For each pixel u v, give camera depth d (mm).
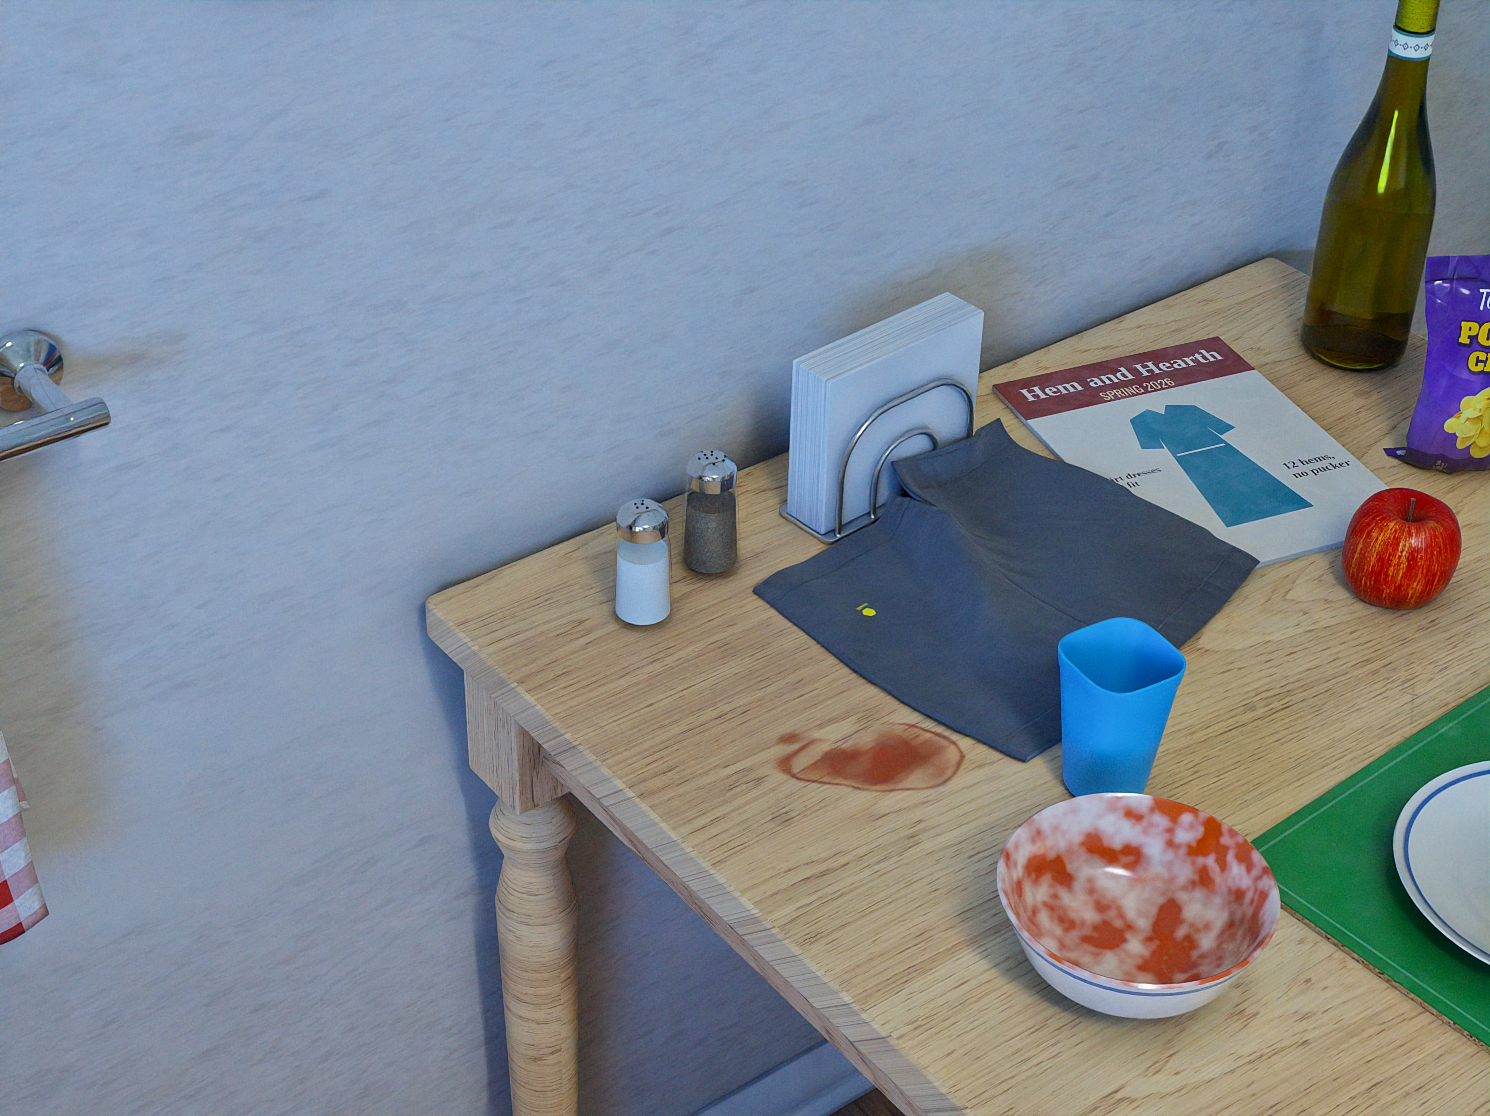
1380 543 1582
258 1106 1767
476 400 1563
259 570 1520
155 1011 1654
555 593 1608
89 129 1298
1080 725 1411
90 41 1273
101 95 1292
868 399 1625
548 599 1602
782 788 1453
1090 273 1892
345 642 1595
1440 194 2145
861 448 1645
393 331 1493
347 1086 1818
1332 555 1661
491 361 1554
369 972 1770
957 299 1680
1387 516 1586
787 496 1706
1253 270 1986
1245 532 1672
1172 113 1858
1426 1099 1264
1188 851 1355
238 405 1448
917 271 1765
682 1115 2117
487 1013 1879
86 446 1395
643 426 1669
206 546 1485
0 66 1249
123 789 1539
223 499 1475
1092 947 1340
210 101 1335
